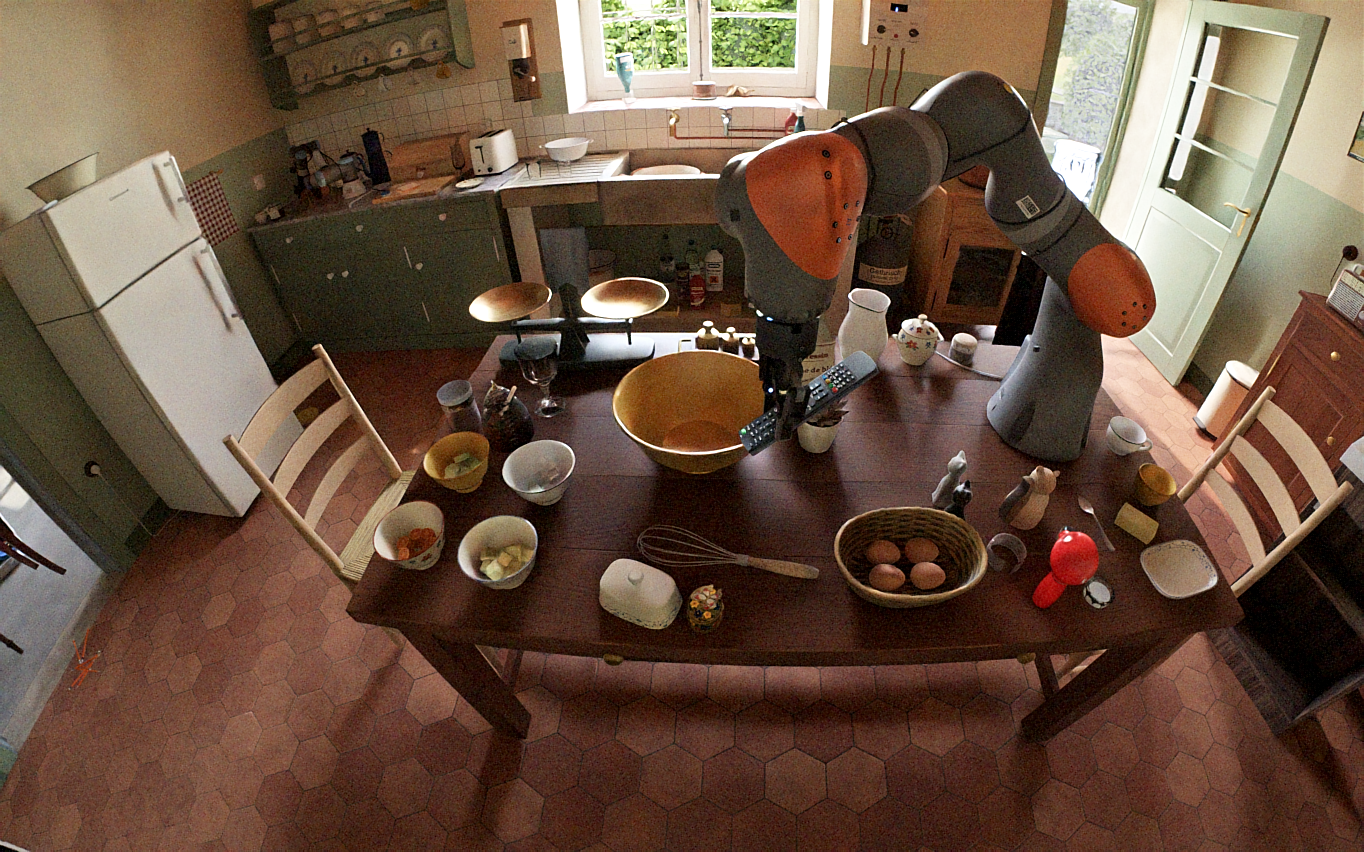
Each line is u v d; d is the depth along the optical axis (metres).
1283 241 1.676
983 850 1.035
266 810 1.087
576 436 1.086
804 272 0.535
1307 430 1.347
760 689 1.420
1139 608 0.723
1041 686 1.326
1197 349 2.211
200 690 1.329
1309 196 1.470
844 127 0.574
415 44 2.182
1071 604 0.747
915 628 0.746
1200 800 0.988
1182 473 1.923
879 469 0.991
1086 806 1.063
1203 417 2.107
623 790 1.220
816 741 1.299
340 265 2.466
